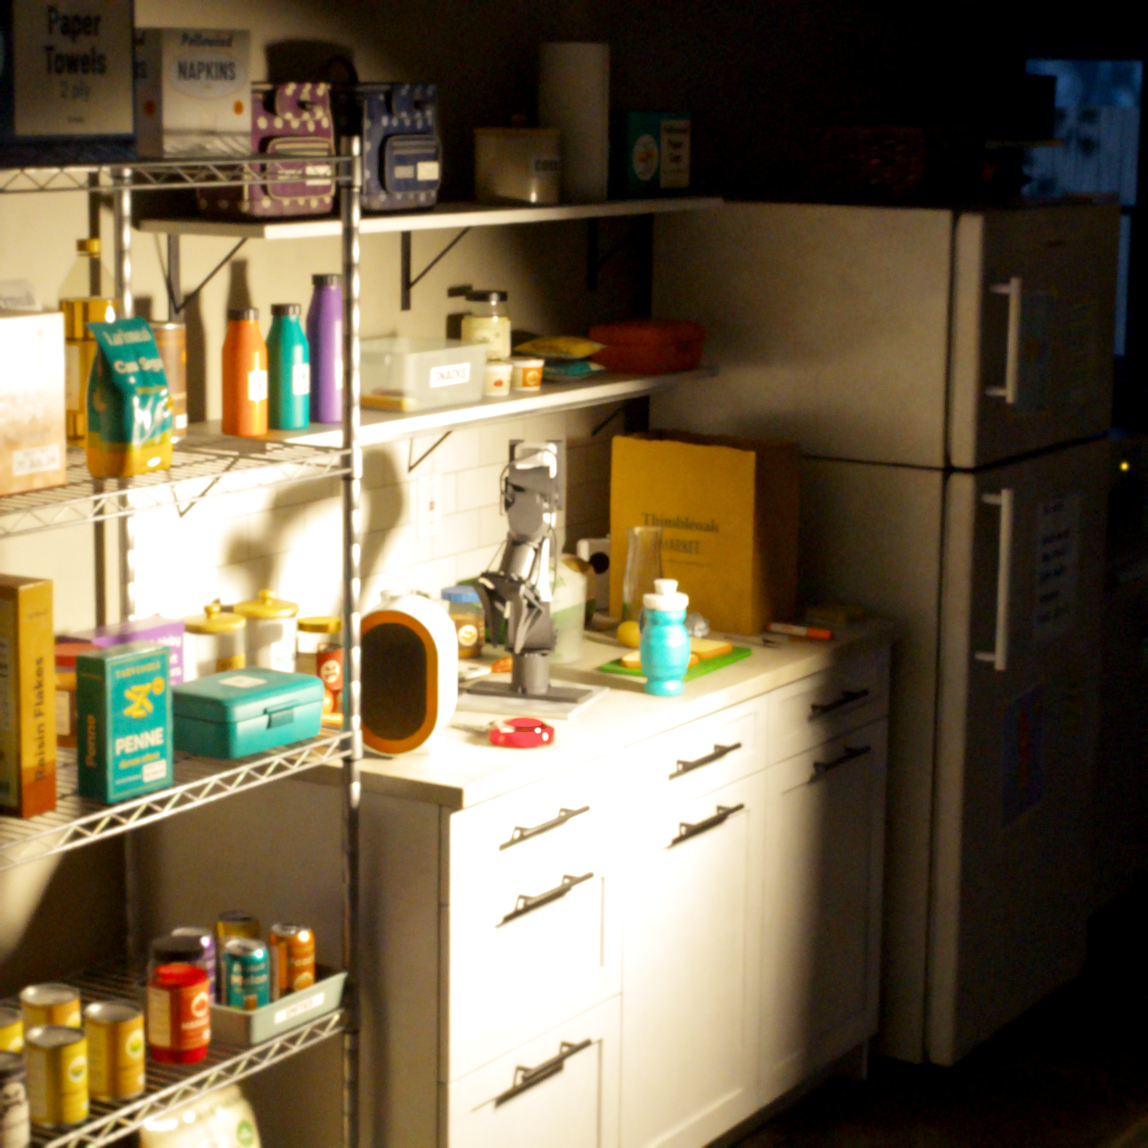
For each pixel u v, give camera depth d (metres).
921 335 5.166
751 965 4.872
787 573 5.187
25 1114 3.513
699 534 5.099
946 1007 5.333
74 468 3.718
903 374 5.196
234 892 4.226
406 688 4.123
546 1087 4.321
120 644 3.652
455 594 4.819
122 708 3.594
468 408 4.586
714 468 5.061
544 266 5.189
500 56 4.991
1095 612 5.768
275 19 4.429
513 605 4.292
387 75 4.703
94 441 3.626
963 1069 5.461
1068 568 5.607
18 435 3.476
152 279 4.236
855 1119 5.191
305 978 4.004
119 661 3.581
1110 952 6.206
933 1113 5.227
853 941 5.250
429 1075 4.080
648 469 5.135
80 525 4.152
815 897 5.087
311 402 4.367
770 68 5.875
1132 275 9.060
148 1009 3.808
